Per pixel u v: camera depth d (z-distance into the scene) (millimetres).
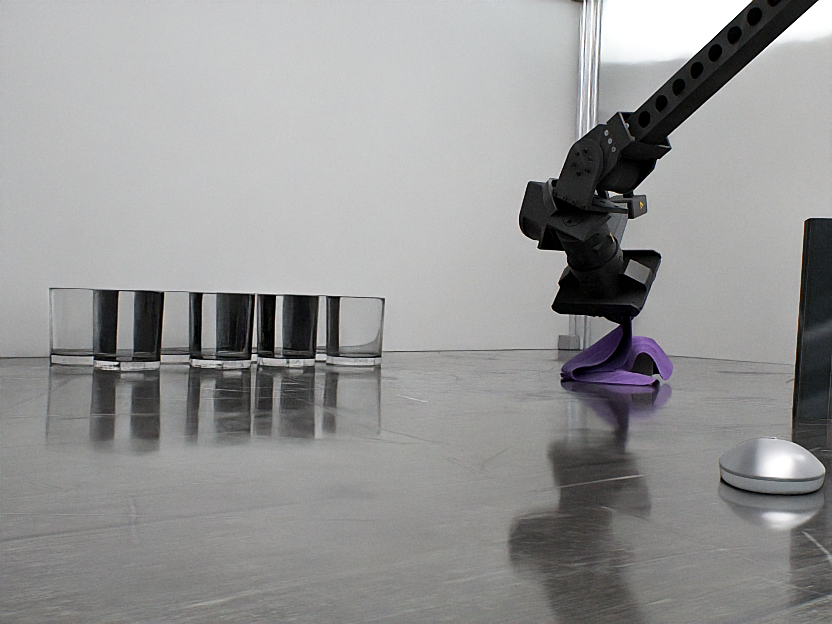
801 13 1102
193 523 477
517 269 2083
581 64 2172
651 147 1241
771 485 596
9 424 780
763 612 369
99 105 1507
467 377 1358
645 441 803
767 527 509
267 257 1701
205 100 1617
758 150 1933
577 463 685
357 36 1804
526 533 479
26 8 1434
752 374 1596
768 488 597
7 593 362
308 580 390
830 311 997
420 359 1690
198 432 771
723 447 784
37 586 371
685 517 526
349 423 851
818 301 998
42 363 1356
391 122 1860
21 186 1438
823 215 1847
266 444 723
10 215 1430
